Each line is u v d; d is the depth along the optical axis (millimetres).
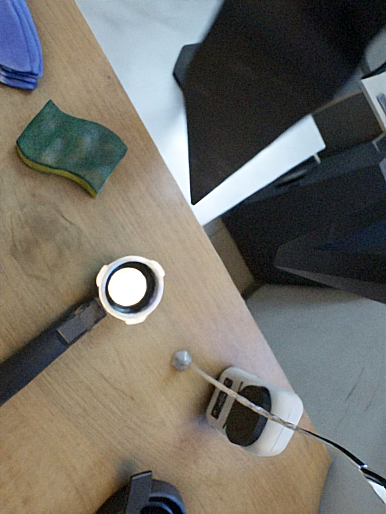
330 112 1211
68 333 263
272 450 258
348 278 85
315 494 460
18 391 230
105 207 315
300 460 448
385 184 737
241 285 1504
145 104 476
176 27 518
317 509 458
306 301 1139
